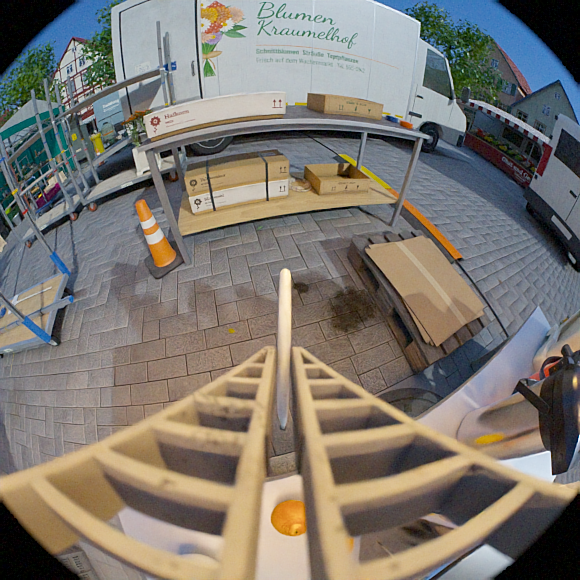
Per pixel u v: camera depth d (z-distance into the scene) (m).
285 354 0.089
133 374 0.856
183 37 1.048
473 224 1.755
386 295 1.015
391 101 2.411
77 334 0.946
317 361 0.077
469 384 0.362
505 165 4.646
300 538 0.201
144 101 1.564
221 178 1.123
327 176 1.595
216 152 2.611
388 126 0.886
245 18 1.115
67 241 1.562
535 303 1.109
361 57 1.772
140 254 1.374
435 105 2.510
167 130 0.673
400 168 2.491
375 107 0.956
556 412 0.087
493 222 1.874
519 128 2.868
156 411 0.761
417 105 2.530
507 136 4.699
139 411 0.748
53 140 2.767
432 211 1.800
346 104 0.931
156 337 0.986
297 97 2.226
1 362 0.631
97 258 1.362
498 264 1.387
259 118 0.777
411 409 0.780
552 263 1.531
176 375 0.879
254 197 1.291
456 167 3.179
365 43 1.565
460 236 1.579
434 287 0.991
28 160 2.435
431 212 1.785
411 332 0.870
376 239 1.239
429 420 0.329
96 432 0.631
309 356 0.083
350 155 2.627
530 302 1.117
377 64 1.863
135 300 1.122
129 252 1.388
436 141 3.212
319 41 1.545
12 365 0.671
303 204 1.314
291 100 2.248
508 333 0.969
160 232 1.144
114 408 0.731
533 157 3.831
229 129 0.783
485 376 0.367
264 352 0.087
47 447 0.455
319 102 0.964
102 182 1.991
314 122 0.818
